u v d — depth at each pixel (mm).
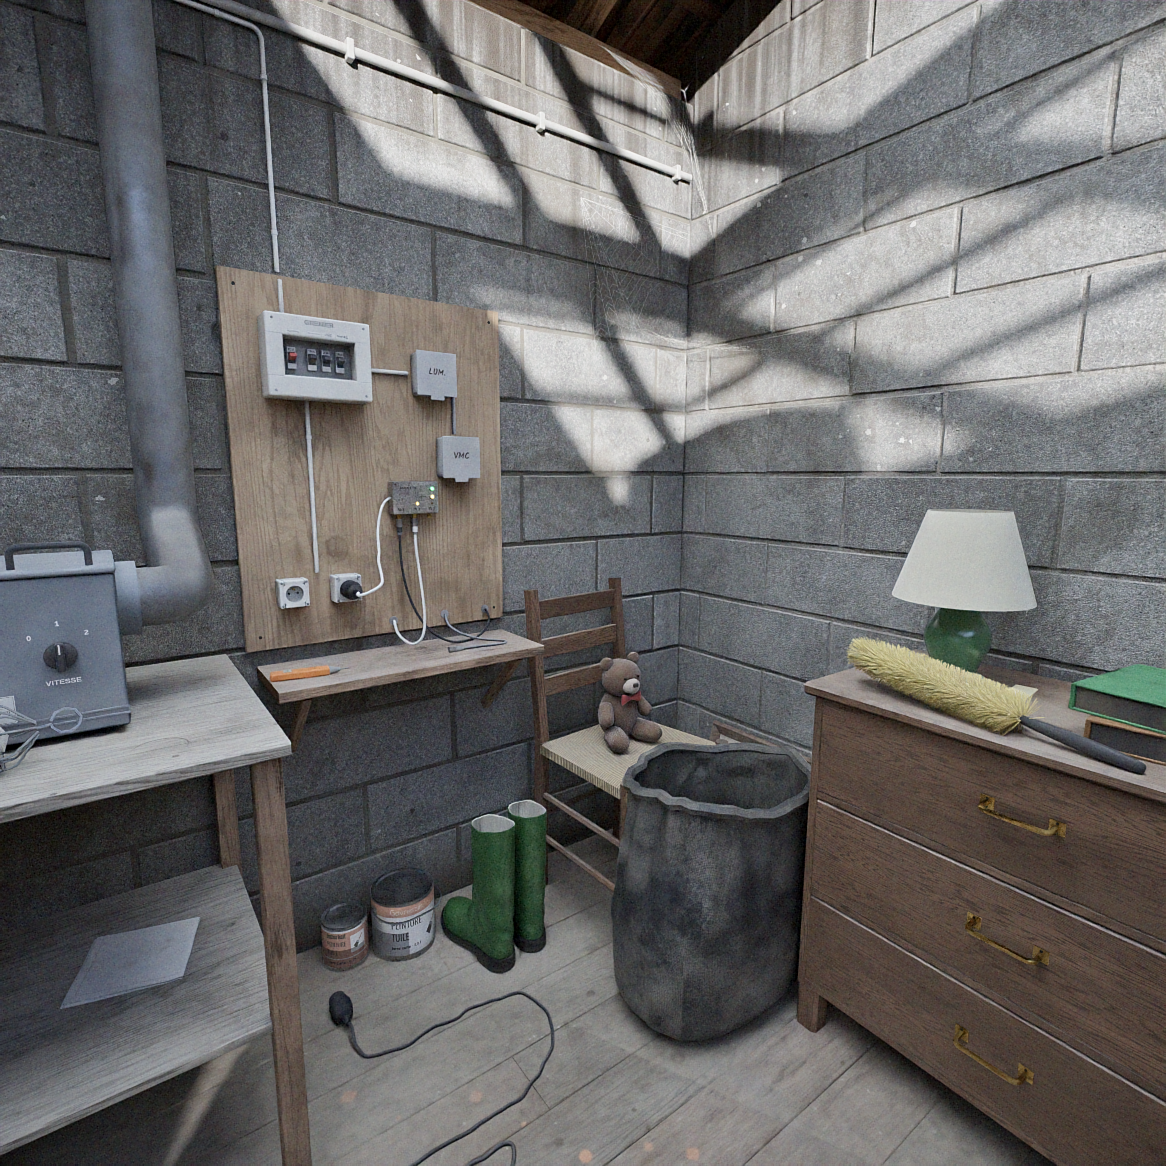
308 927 1669
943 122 1485
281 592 1465
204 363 1377
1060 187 1322
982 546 1249
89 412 1276
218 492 1423
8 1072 977
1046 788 1019
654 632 2258
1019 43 1356
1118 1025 972
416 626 1713
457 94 1601
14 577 917
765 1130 1217
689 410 2190
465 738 1868
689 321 2154
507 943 1595
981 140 1427
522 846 1616
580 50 1864
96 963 1192
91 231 1242
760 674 2059
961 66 1446
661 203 2031
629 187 1952
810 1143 1194
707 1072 1336
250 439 1428
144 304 1192
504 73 1680
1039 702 1229
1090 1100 1010
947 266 1507
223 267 1357
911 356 1590
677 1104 1268
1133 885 941
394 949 1629
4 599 916
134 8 1133
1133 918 945
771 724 2036
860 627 1769
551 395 1889
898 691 1289
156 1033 1046
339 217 1494
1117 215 1254
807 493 1857
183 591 1119
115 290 1199
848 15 1636
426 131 1584
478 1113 1248
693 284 2130
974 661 1327
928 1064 1222
